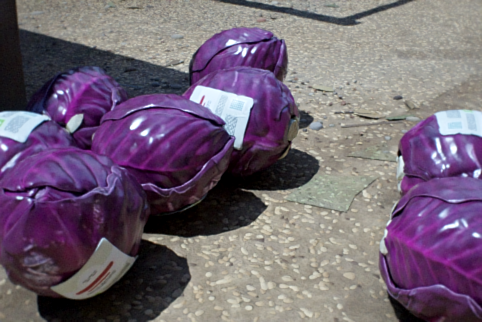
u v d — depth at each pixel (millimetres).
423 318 475
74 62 1135
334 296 534
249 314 510
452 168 568
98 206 451
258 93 673
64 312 503
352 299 531
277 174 743
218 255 588
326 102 970
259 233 625
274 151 680
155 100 604
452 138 581
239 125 663
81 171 458
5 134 550
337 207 673
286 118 680
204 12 1527
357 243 611
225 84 685
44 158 459
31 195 426
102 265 460
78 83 677
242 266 573
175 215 652
